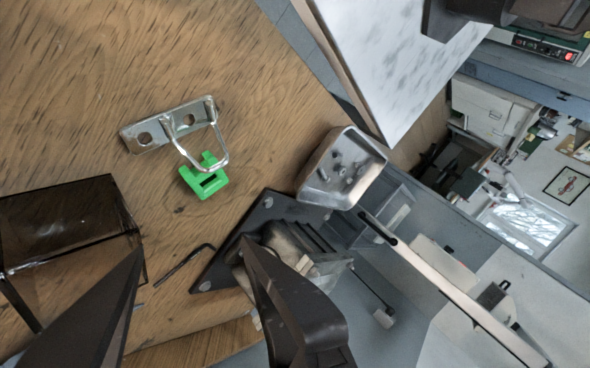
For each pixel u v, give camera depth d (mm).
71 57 186
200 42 235
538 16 345
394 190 1365
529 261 1635
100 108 215
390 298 1674
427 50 454
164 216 324
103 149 234
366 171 609
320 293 121
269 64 294
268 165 397
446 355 1455
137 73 217
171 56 226
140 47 208
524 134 2996
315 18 285
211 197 358
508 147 3522
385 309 1309
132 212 291
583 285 3467
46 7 165
